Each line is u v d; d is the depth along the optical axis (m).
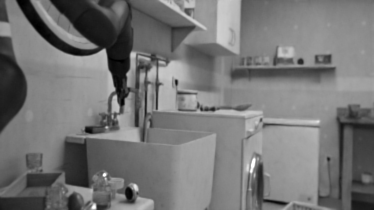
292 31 4.348
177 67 2.839
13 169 1.322
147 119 2.035
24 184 1.204
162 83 2.400
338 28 4.124
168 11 2.189
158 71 2.421
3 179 1.281
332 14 4.150
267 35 4.480
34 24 0.997
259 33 4.523
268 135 3.848
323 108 4.204
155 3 2.008
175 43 2.681
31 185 1.235
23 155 1.366
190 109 2.189
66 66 1.585
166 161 1.370
